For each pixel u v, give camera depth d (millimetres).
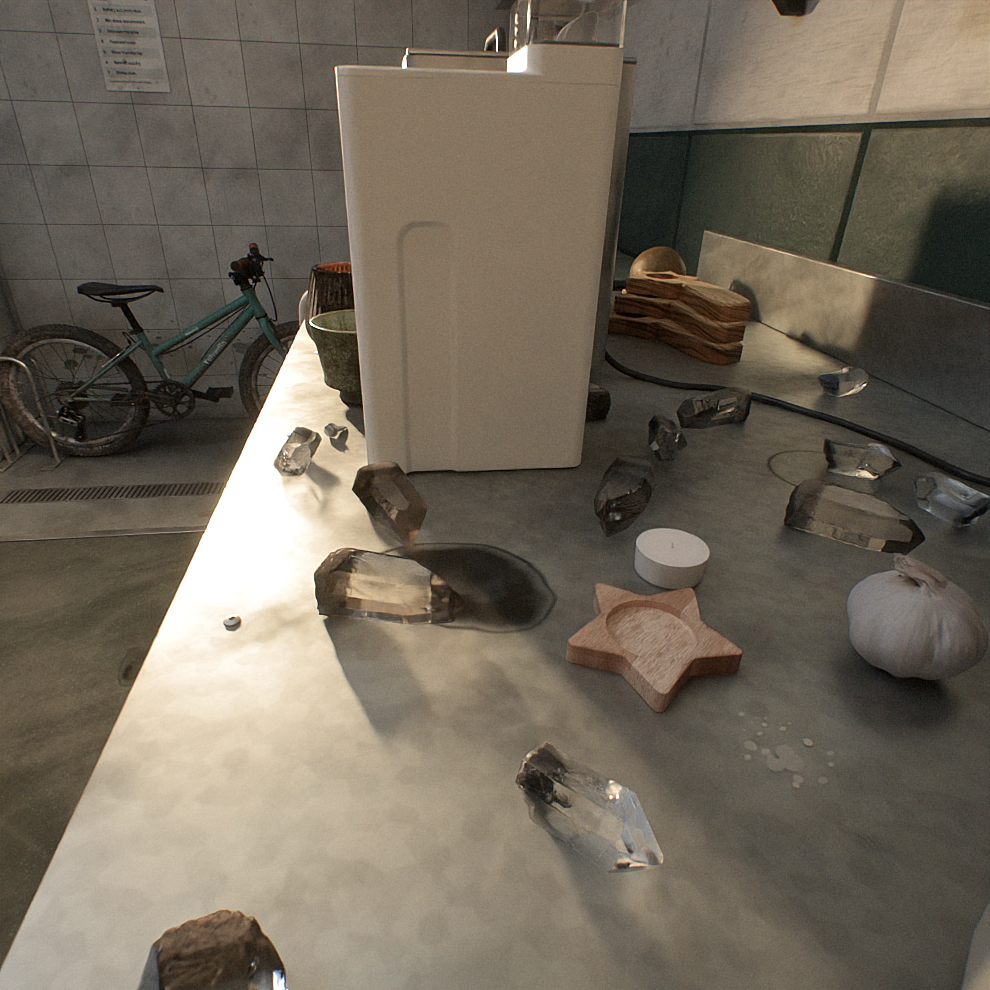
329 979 172
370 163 343
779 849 207
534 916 187
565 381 417
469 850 204
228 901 189
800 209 785
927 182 598
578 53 332
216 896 190
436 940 181
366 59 2343
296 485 419
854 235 695
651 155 1220
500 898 192
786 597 324
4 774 1262
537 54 331
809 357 708
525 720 251
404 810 216
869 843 209
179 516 2134
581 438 441
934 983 174
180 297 2636
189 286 2621
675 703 261
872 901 193
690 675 273
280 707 254
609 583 332
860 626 270
